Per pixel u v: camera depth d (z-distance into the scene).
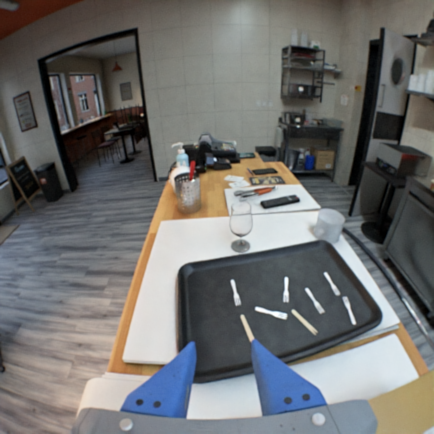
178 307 0.518
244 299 0.553
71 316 1.468
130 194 3.280
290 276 0.607
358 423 0.058
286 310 0.515
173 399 0.091
